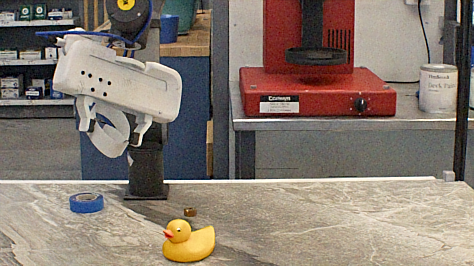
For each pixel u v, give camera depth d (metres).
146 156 1.438
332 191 1.501
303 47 2.286
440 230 1.284
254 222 1.335
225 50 2.651
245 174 2.153
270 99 2.099
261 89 2.106
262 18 2.631
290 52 2.173
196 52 3.152
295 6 2.316
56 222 1.326
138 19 1.105
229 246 1.228
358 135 2.725
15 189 1.504
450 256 1.172
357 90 2.105
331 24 2.329
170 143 3.235
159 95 1.189
